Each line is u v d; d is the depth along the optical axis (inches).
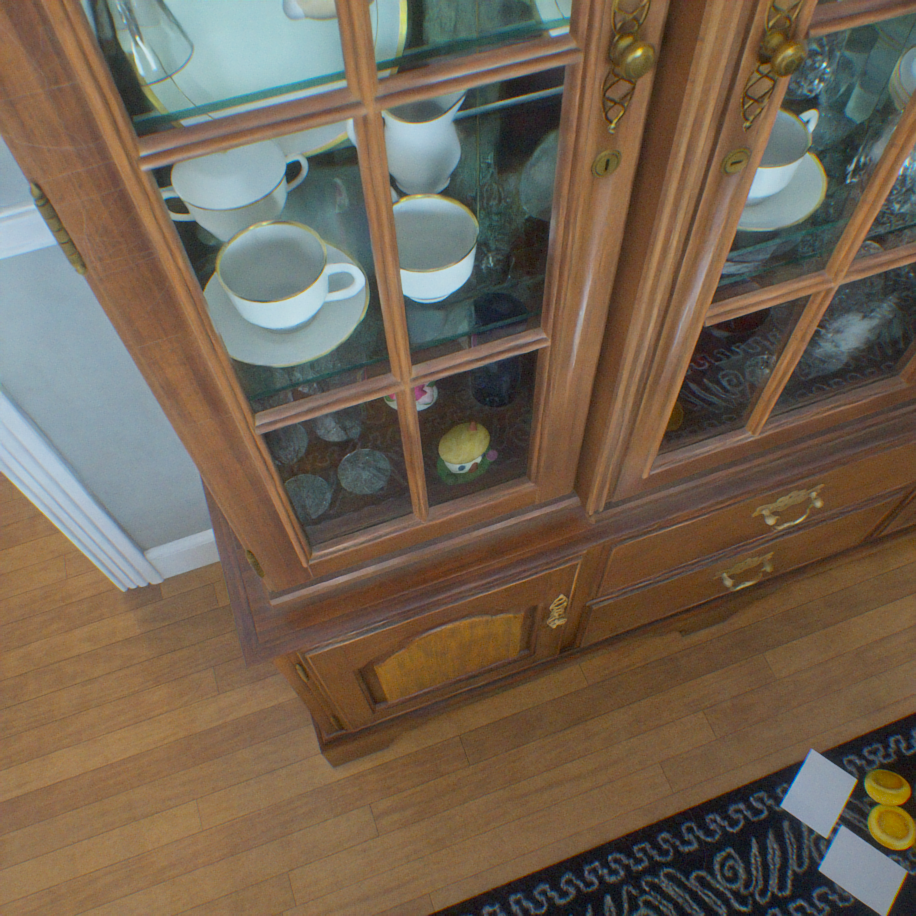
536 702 60.85
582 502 39.47
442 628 43.60
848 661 61.94
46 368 44.16
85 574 66.47
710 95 20.19
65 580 66.24
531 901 54.20
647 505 40.39
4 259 37.79
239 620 38.08
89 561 67.03
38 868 55.77
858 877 54.45
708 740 59.29
